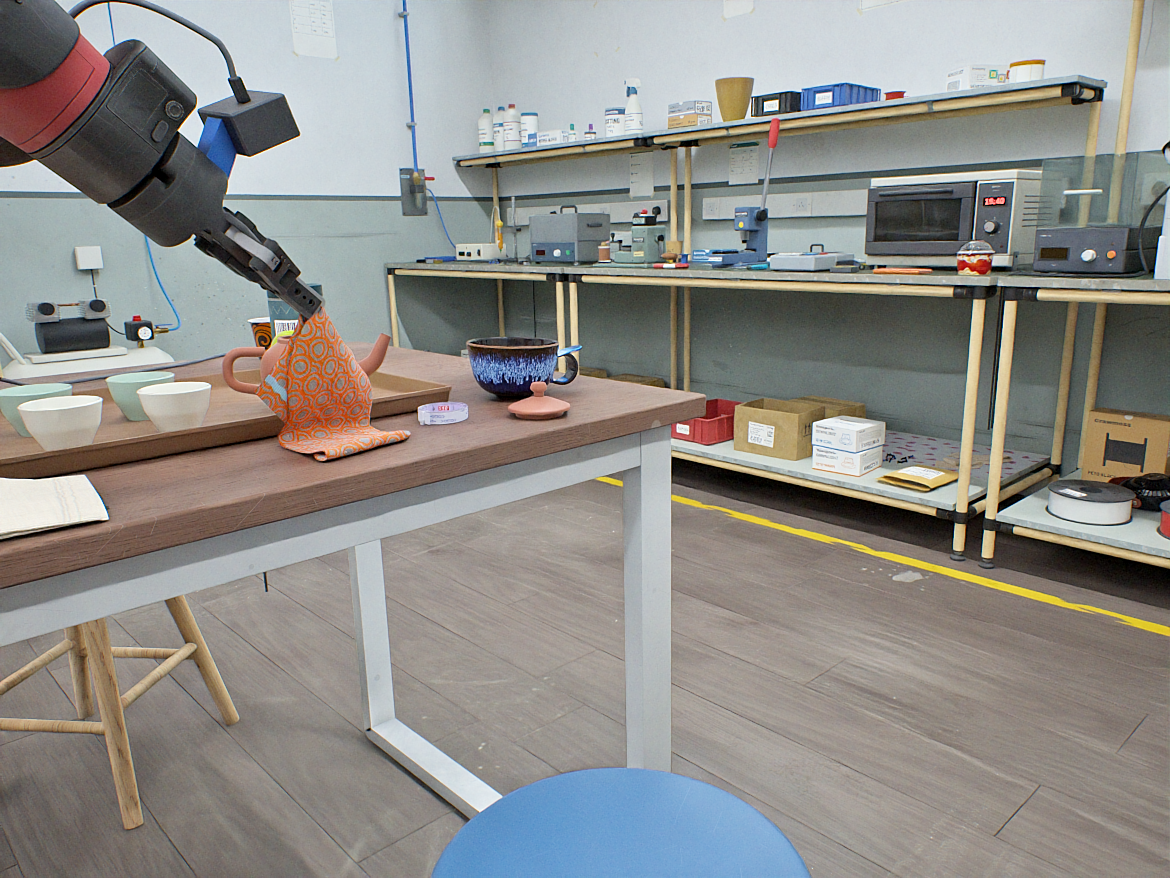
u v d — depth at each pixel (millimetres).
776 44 3410
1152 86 2554
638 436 972
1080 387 2836
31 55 538
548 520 2868
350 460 737
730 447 3107
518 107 4566
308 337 751
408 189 4442
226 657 1988
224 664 1956
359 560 1559
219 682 1685
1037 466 2824
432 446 779
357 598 1579
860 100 3010
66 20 560
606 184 4205
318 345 758
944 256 2537
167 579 646
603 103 4125
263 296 4029
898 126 3116
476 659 1949
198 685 1867
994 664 1877
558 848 698
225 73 3765
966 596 2218
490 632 2078
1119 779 1488
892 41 3078
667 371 4135
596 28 4073
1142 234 2090
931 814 1409
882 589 2271
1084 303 2783
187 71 3663
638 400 964
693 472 3388
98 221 3528
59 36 550
